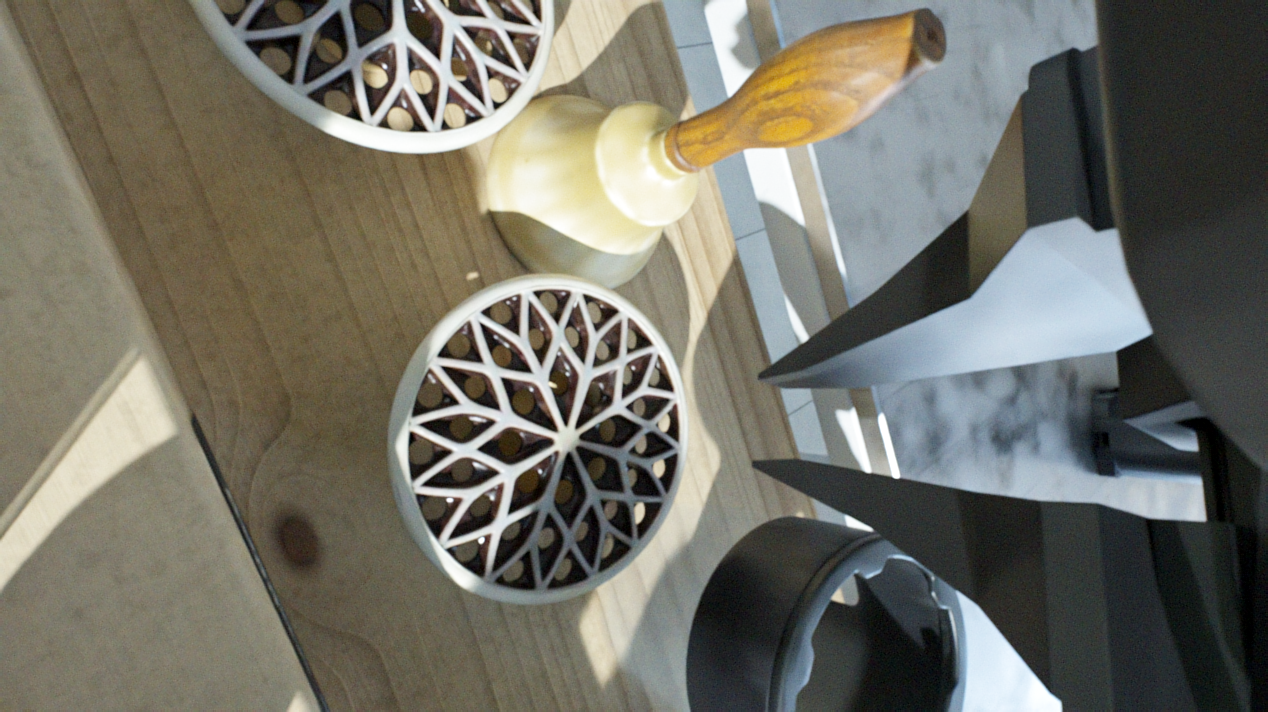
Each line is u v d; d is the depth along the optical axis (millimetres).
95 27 190
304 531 214
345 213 225
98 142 189
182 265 199
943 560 102
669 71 304
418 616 232
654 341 251
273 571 208
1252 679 71
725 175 1365
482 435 208
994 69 389
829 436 350
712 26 321
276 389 211
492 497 214
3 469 124
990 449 368
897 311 122
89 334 132
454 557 207
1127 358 90
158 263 196
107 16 192
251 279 209
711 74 1356
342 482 221
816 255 315
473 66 216
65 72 186
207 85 204
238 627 143
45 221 129
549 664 259
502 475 211
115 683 132
